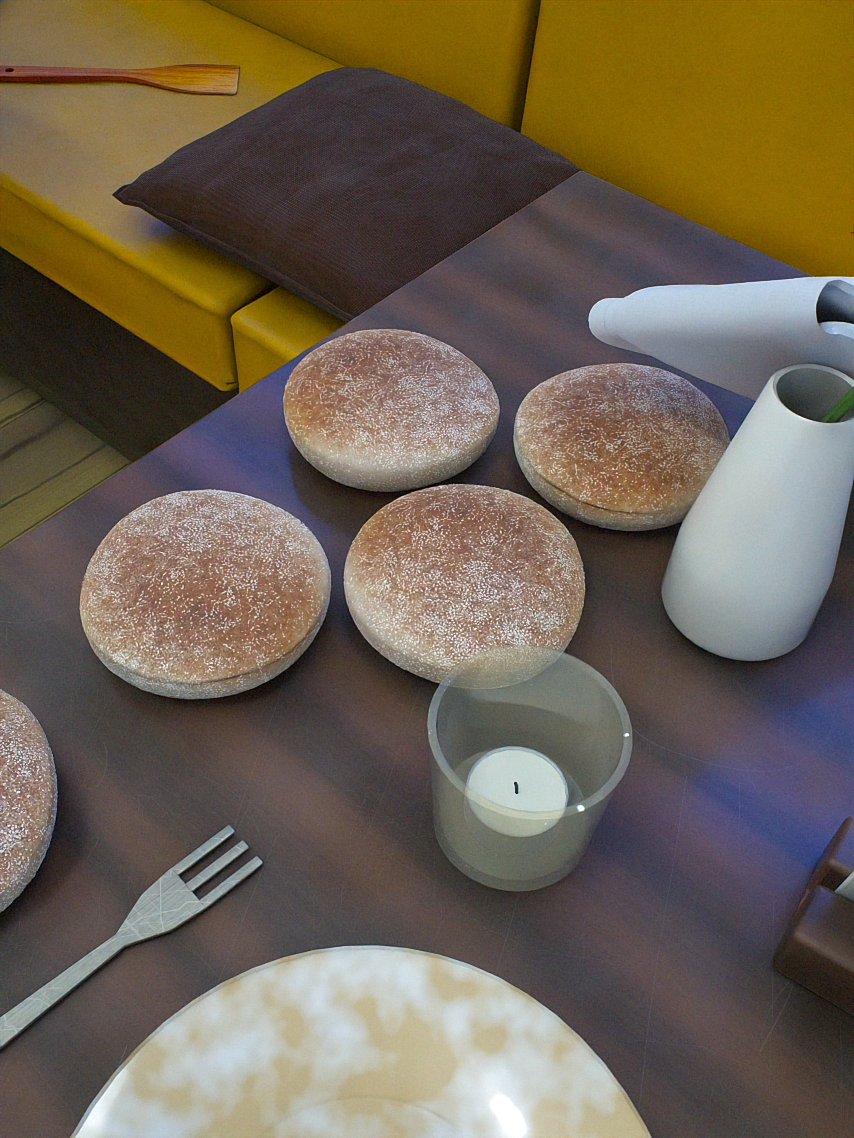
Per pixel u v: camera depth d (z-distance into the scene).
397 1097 0.361
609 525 0.520
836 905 0.383
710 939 0.405
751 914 0.412
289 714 0.460
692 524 0.462
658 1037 0.382
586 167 1.276
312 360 0.559
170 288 1.127
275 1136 0.353
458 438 0.529
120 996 0.384
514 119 1.322
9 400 1.678
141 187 1.126
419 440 0.524
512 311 0.640
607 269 0.670
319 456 0.526
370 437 0.522
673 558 0.481
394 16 1.342
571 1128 0.349
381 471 0.520
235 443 0.562
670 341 0.460
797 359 0.433
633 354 0.619
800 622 0.465
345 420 0.528
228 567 0.462
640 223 0.703
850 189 1.090
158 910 0.400
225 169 1.098
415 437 0.524
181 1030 0.360
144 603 0.451
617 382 0.550
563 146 1.280
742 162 1.149
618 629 0.495
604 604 0.504
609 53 1.185
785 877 0.422
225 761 0.445
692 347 0.460
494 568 0.468
